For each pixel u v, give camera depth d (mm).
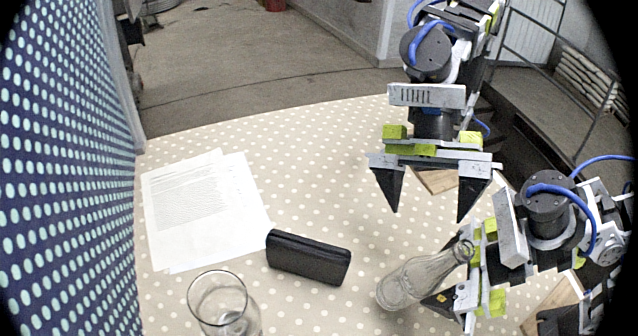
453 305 298
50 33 248
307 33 3439
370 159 426
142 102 2283
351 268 527
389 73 2753
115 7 1835
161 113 2160
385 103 918
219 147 726
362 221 602
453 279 506
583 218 196
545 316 399
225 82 2494
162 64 2817
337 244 562
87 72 404
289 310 467
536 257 260
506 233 250
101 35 479
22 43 180
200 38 3334
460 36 315
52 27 252
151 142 749
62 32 287
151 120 2096
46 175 242
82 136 370
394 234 581
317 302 479
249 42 3182
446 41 280
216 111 2177
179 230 563
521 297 461
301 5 4127
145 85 2498
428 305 342
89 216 348
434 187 656
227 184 655
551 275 487
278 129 798
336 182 674
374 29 2684
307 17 3973
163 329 418
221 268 514
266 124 812
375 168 422
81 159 356
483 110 2815
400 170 416
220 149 723
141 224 565
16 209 170
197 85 2462
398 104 323
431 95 300
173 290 473
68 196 293
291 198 637
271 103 2265
